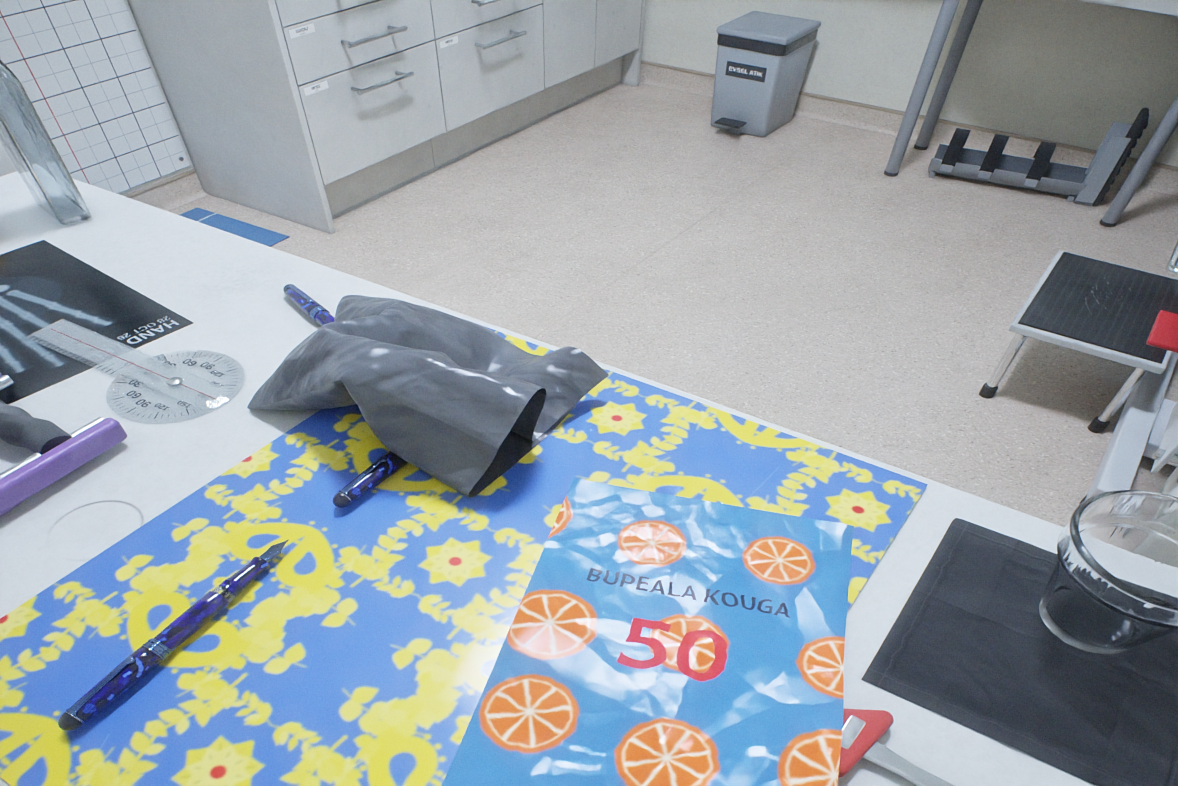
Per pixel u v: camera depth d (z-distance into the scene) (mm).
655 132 2750
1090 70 2350
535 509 508
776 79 2554
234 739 396
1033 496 1515
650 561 478
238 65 1924
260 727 400
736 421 571
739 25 2531
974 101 2568
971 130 2632
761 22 2557
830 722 391
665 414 575
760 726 395
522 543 488
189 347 633
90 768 384
